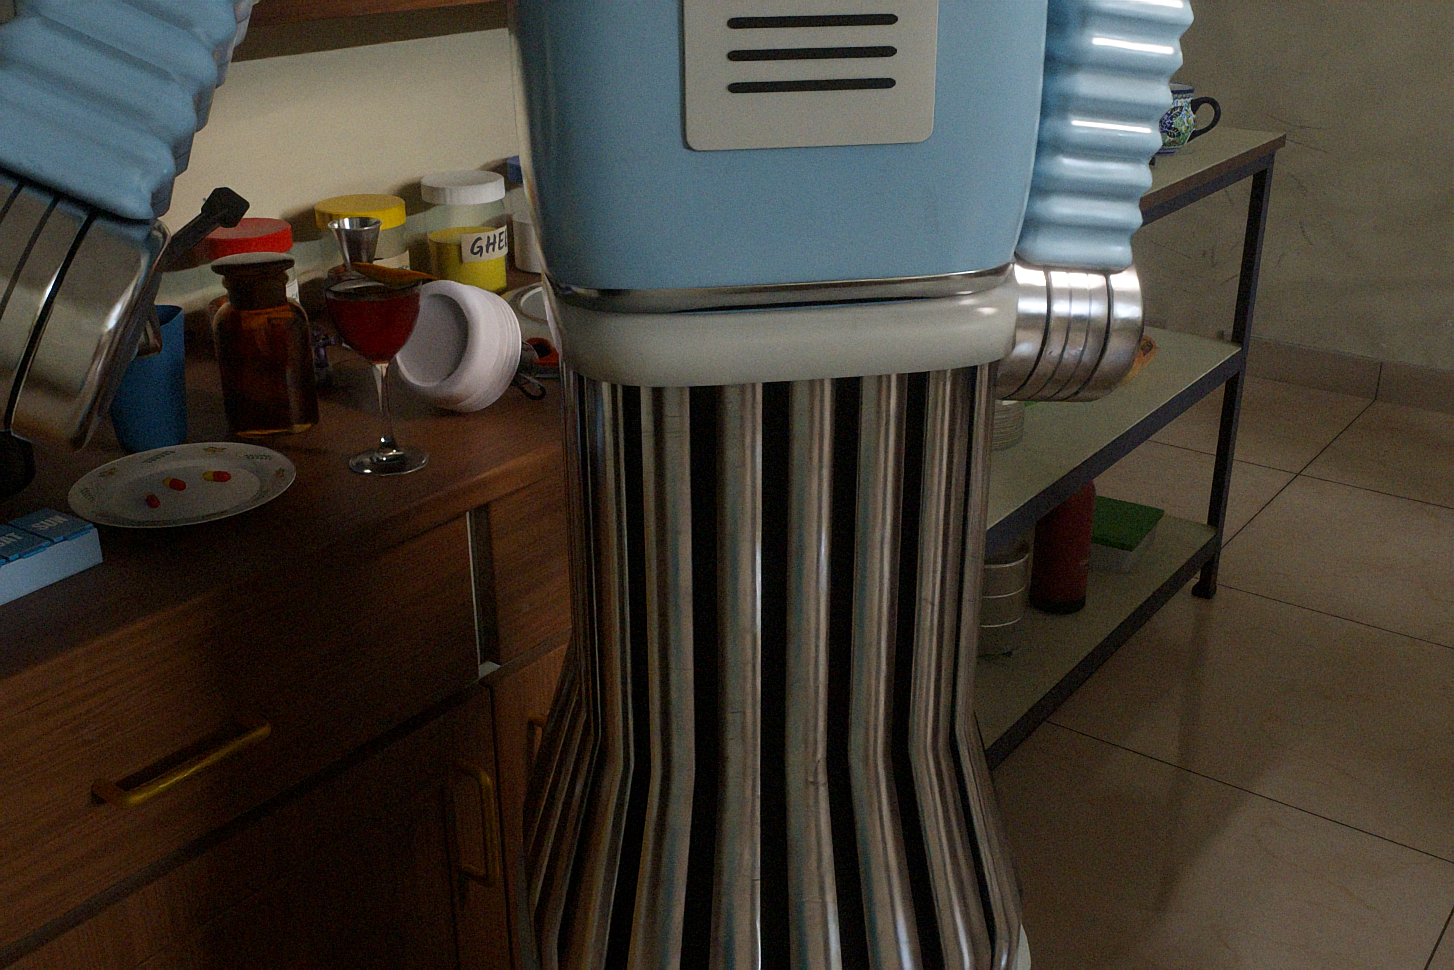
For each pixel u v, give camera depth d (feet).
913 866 2.584
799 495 2.258
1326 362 12.010
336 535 3.223
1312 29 11.318
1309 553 9.301
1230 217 12.142
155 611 2.903
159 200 1.832
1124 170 2.446
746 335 2.125
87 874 2.964
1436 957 5.916
